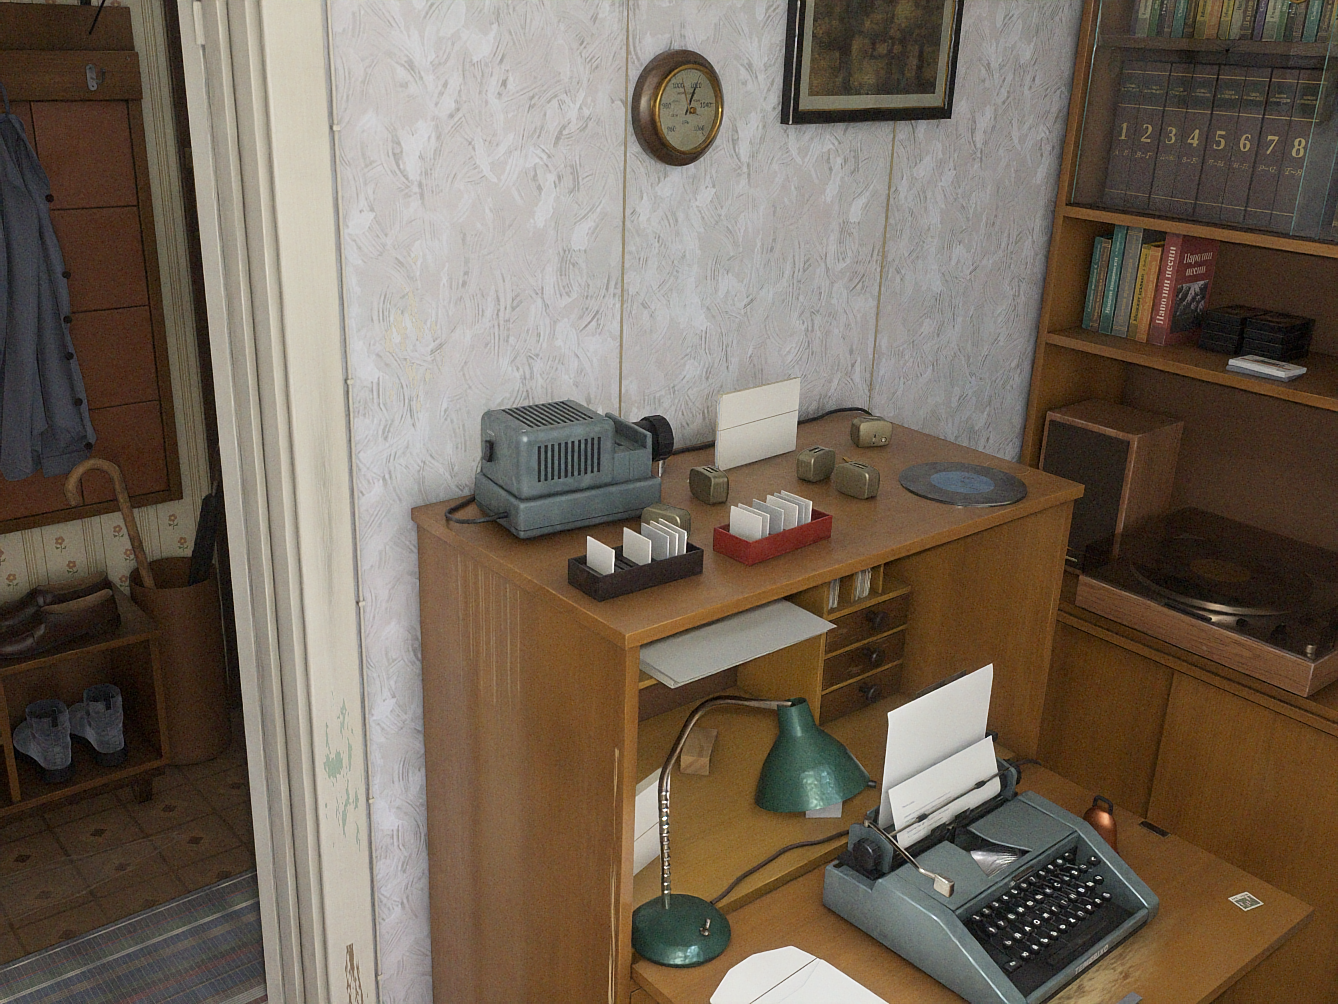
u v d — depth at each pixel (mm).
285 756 1735
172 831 3032
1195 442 2576
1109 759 2429
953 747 1695
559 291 1740
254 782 1847
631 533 1484
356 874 1794
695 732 2021
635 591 1459
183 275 3141
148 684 3071
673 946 1541
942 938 1499
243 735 3432
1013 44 2181
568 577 1472
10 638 2843
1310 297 2352
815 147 1962
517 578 1507
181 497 3281
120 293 3045
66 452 2975
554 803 1561
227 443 1668
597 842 1503
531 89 1624
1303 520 2442
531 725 1566
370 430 1620
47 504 3080
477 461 1736
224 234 1547
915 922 1526
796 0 1833
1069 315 2470
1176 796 2317
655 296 1848
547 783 1565
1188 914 1665
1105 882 1661
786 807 1344
